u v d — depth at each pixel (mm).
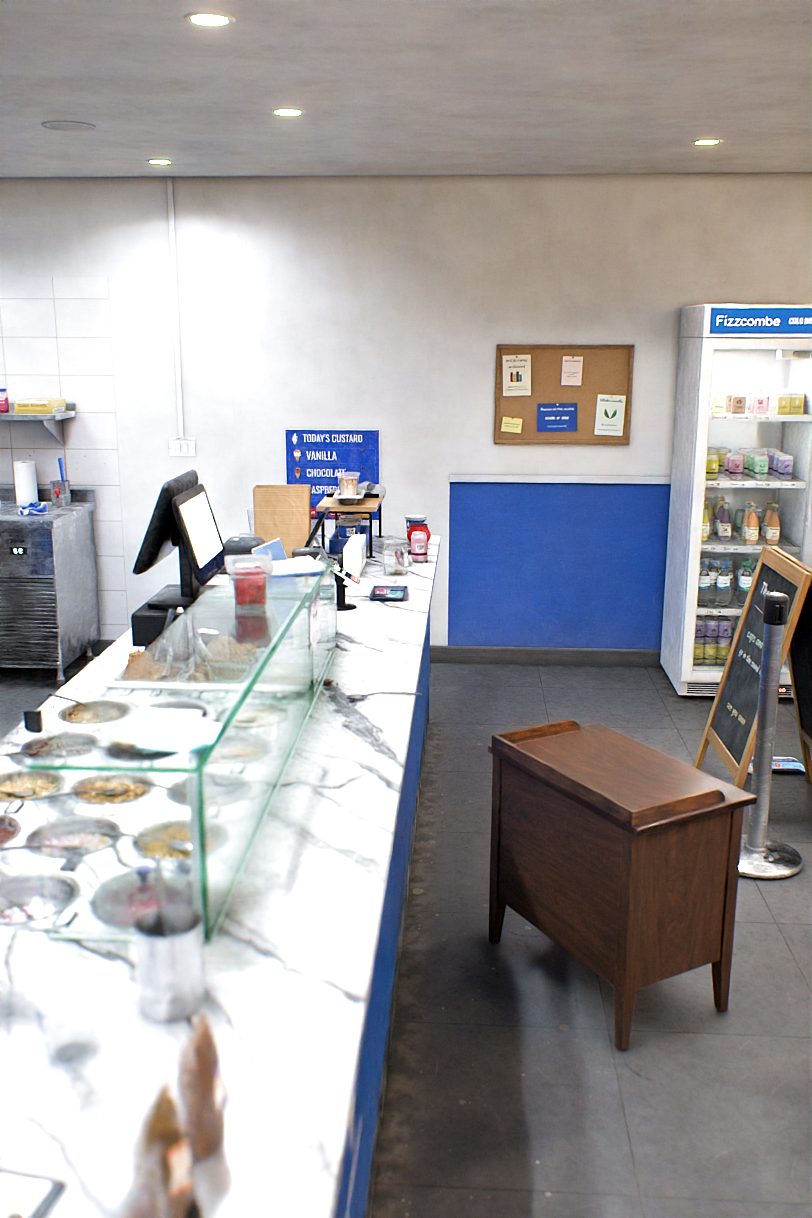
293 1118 1350
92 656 6396
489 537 6185
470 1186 2475
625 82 3598
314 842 2076
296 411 6083
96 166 5471
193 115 4164
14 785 2377
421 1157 2561
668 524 6109
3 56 3278
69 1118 1350
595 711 5561
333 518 6204
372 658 3242
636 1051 2939
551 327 5897
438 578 6258
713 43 3111
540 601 6255
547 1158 2559
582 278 5829
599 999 3166
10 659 5859
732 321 5233
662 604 6217
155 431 6156
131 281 5971
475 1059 2905
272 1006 1573
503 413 6009
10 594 5778
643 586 6199
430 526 6191
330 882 1926
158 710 1847
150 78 3556
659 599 6211
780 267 5758
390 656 3262
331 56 3263
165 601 3405
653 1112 2710
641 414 5977
